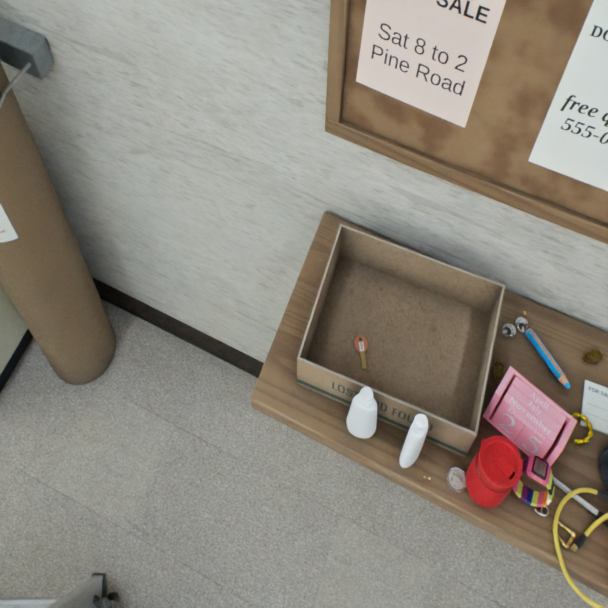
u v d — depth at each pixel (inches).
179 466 84.40
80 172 72.42
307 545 80.29
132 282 86.60
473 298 52.09
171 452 85.16
